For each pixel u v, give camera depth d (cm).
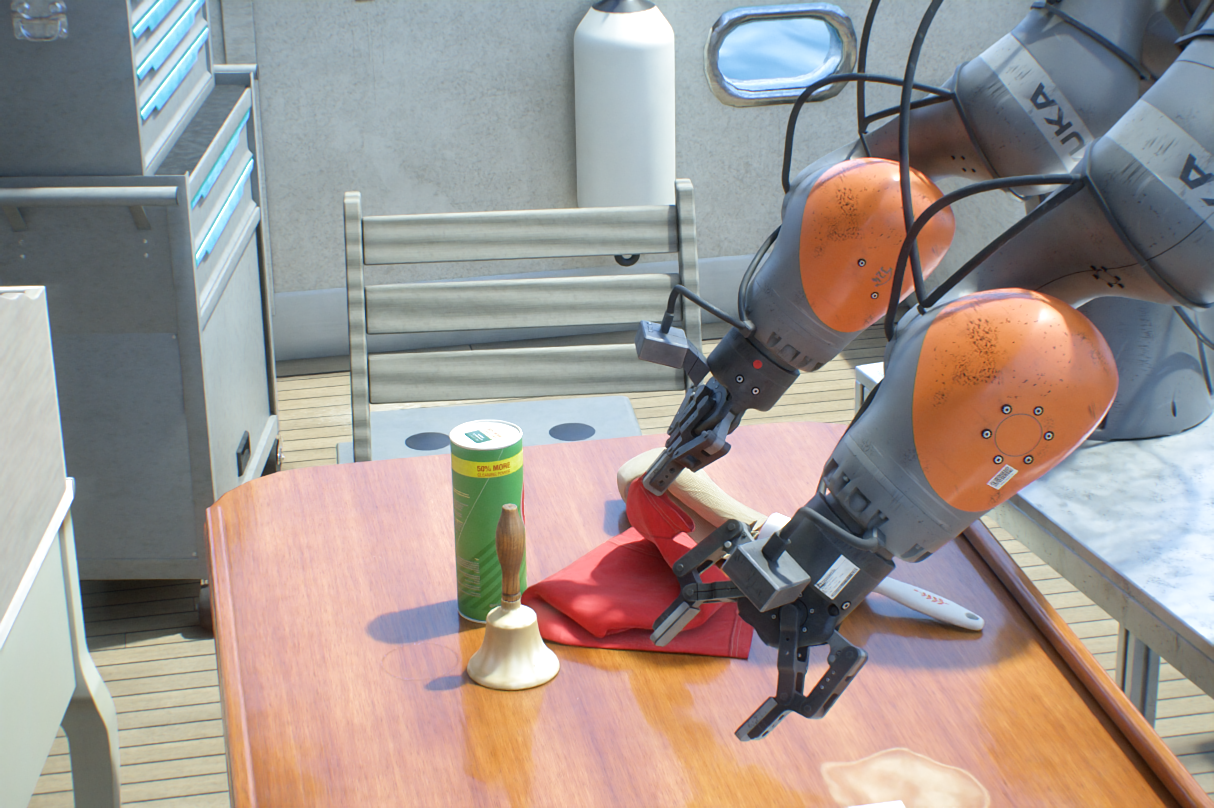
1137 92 203.7
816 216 205.6
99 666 366.9
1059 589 385.4
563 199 487.4
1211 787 328.4
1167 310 247.6
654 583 220.5
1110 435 248.0
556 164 484.3
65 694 241.9
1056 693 204.6
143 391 364.3
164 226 354.0
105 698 251.3
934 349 157.5
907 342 160.4
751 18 480.2
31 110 348.5
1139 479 239.0
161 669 365.6
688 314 302.5
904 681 207.1
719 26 479.6
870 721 200.7
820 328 207.4
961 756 195.2
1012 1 490.6
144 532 373.6
